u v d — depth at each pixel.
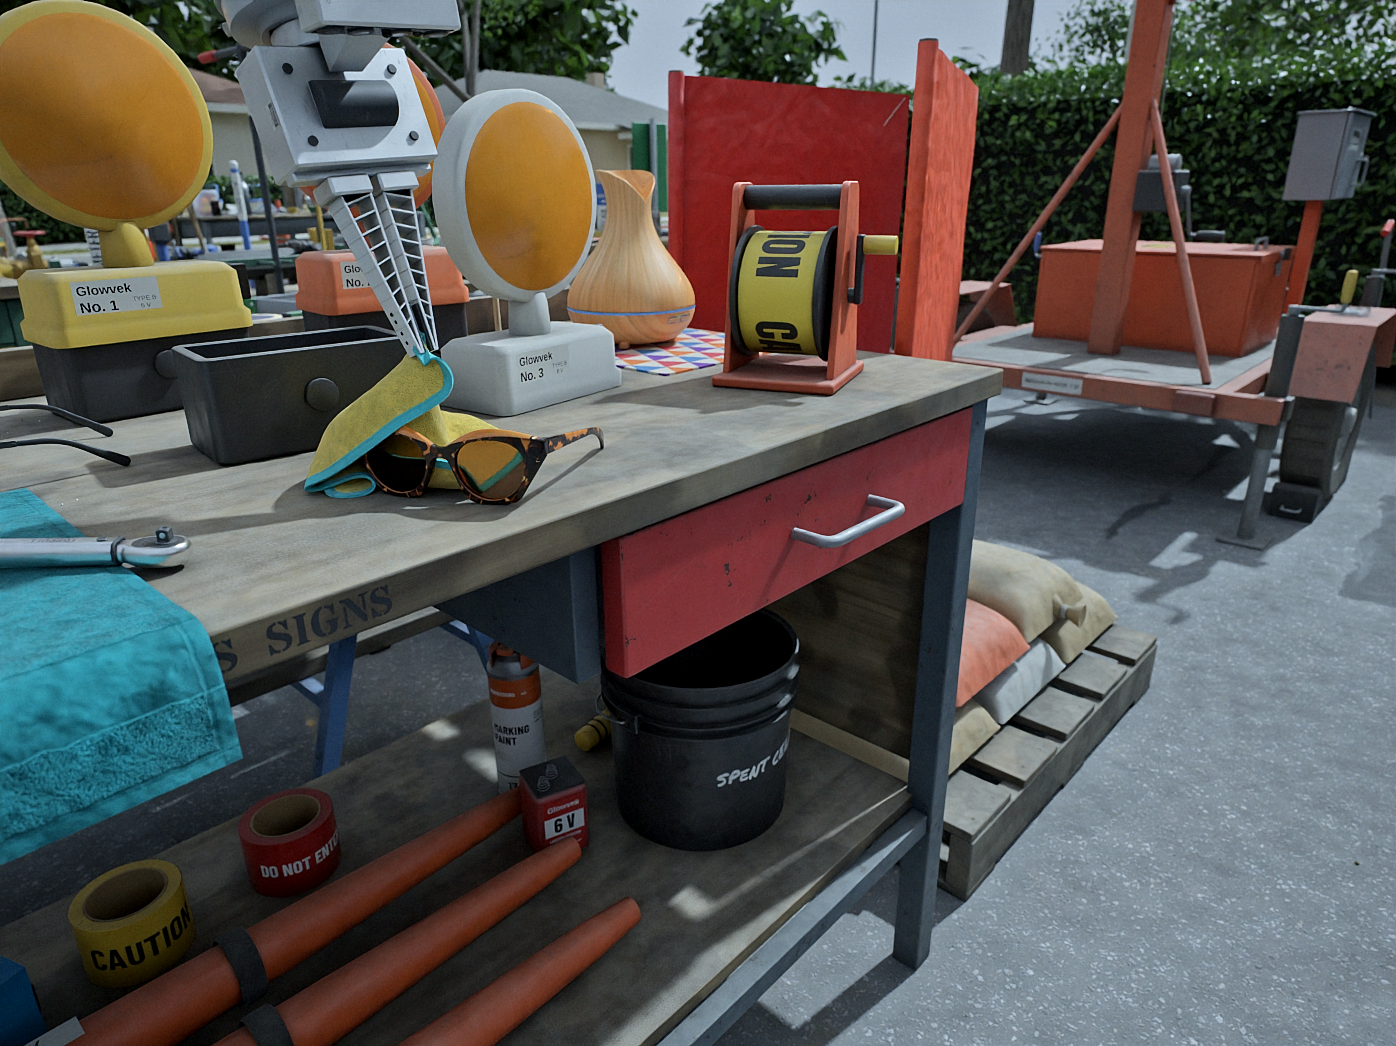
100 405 0.813
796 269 0.881
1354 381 2.731
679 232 1.342
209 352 0.731
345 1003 0.842
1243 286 3.133
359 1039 0.868
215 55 3.061
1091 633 1.903
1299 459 2.933
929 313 1.242
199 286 0.855
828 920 1.046
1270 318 3.398
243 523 0.571
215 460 0.688
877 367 1.031
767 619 1.202
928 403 0.905
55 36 0.751
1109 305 3.213
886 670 1.245
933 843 1.221
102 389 0.812
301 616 0.464
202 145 0.856
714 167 1.348
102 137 0.783
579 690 1.464
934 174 1.137
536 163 0.821
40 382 0.929
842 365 0.935
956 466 0.998
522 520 0.571
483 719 1.387
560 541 0.584
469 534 0.549
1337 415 2.838
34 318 0.804
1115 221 3.128
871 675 1.265
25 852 0.379
